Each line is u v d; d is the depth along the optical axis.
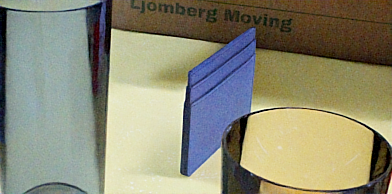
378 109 0.606
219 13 0.701
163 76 0.642
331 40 0.686
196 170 0.509
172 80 0.635
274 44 0.701
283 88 0.632
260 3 0.687
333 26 0.680
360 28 0.675
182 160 0.493
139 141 0.540
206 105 0.493
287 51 0.701
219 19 0.703
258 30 0.699
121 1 0.718
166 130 0.557
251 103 0.572
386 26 0.669
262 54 0.696
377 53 0.682
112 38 0.712
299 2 0.678
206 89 0.490
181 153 0.492
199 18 0.707
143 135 0.548
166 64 0.665
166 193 0.482
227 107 0.527
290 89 0.631
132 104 0.592
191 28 0.713
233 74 0.521
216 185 0.493
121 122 0.564
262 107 0.599
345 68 0.677
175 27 0.717
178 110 0.586
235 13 0.697
